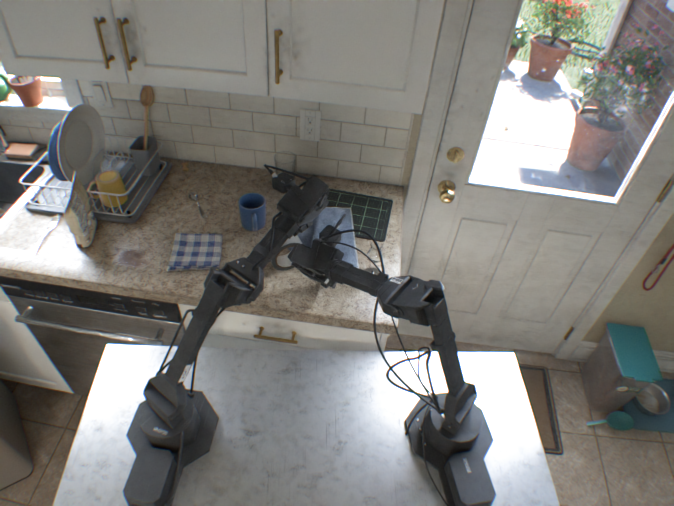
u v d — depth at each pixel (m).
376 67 1.099
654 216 1.636
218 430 1.112
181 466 1.036
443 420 1.076
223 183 1.663
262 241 1.062
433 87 1.421
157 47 1.128
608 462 1.940
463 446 1.059
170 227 1.489
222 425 1.121
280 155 1.682
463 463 1.034
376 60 1.087
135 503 0.964
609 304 2.008
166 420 1.014
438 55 1.350
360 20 1.027
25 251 1.380
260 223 1.481
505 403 1.204
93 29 1.111
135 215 1.514
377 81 1.124
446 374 0.986
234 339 1.433
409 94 1.128
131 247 1.418
